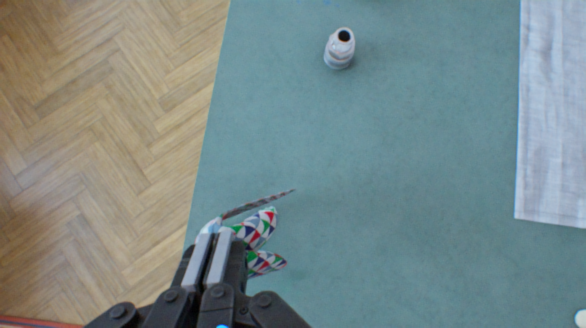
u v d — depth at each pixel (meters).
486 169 0.380
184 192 1.109
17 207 1.075
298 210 0.363
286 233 0.359
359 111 0.383
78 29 1.176
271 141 0.373
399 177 0.374
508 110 0.393
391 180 0.373
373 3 0.405
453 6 0.410
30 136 1.111
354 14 0.401
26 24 1.170
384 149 0.378
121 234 1.079
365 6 0.404
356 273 0.356
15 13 1.174
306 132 0.376
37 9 1.180
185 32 1.194
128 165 1.113
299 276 0.353
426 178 0.375
